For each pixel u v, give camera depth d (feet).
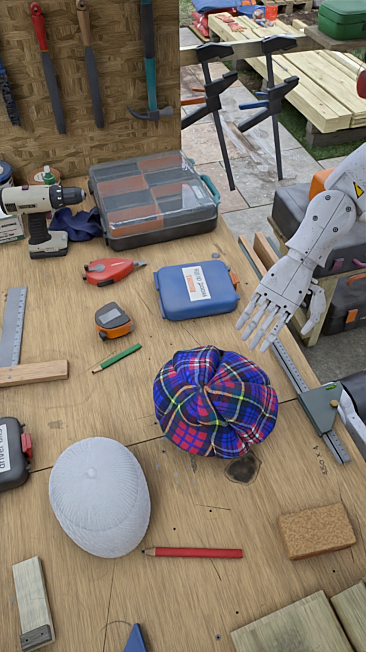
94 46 3.778
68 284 3.611
